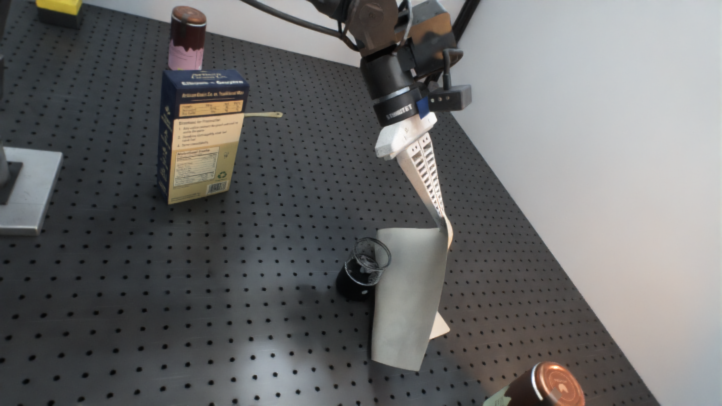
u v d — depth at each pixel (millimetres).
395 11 426
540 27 999
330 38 1192
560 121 932
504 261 847
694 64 697
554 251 925
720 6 668
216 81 542
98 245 540
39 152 589
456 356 626
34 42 789
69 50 813
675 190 712
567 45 927
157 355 470
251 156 785
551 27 969
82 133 669
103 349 454
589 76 873
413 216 839
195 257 581
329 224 731
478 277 777
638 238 763
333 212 757
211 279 566
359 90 1169
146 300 511
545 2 989
